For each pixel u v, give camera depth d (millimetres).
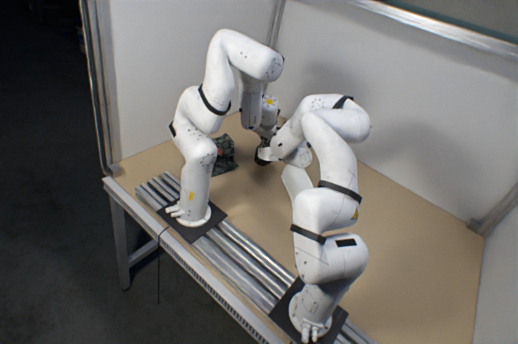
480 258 1261
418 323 971
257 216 1187
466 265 1213
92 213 2046
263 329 860
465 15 1884
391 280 1080
